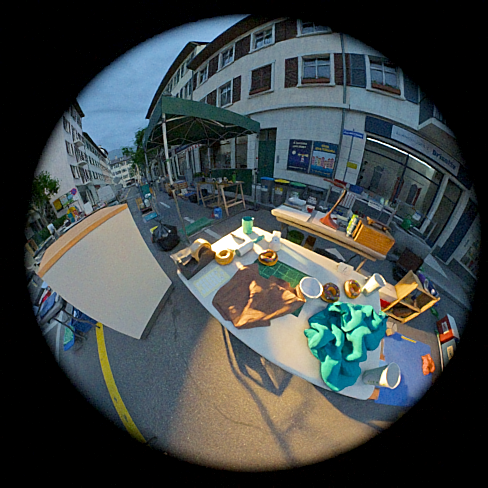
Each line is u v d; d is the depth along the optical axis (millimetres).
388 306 698
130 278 578
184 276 471
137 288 636
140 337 557
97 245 329
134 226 603
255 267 538
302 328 319
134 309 572
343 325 261
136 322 560
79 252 212
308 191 2240
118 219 464
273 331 318
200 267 509
